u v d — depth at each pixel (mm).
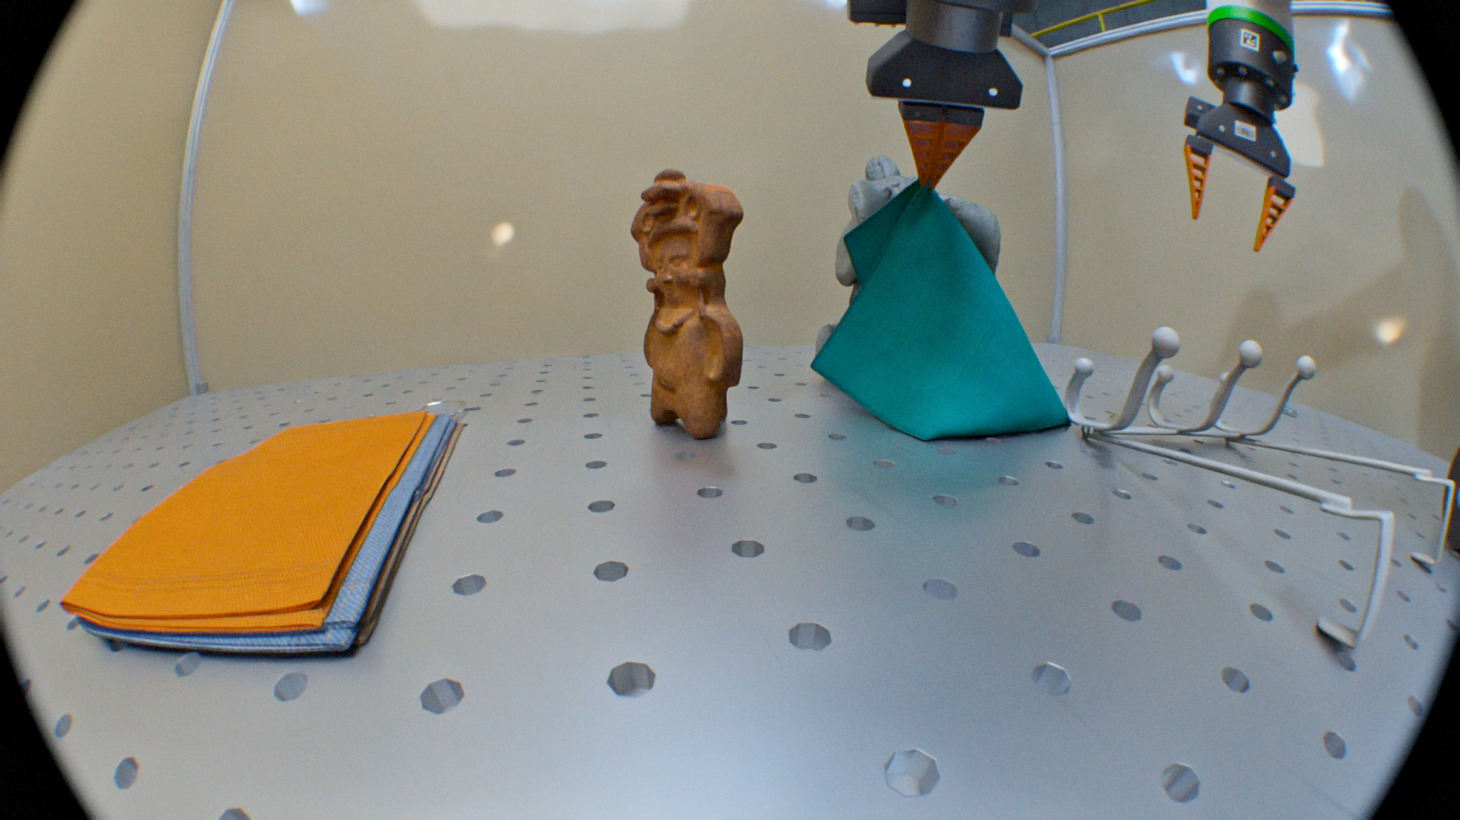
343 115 403
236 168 342
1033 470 220
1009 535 158
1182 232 593
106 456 131
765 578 142
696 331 263
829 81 635
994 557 144
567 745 76
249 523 110
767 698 93
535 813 57
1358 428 213
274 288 425
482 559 142
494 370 509
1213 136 198
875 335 334
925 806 59
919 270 317
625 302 625
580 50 503
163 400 303
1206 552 115
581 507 187
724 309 263
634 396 384
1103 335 840
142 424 225
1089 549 139
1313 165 241
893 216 315
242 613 69
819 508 190
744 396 387
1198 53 395
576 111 529
